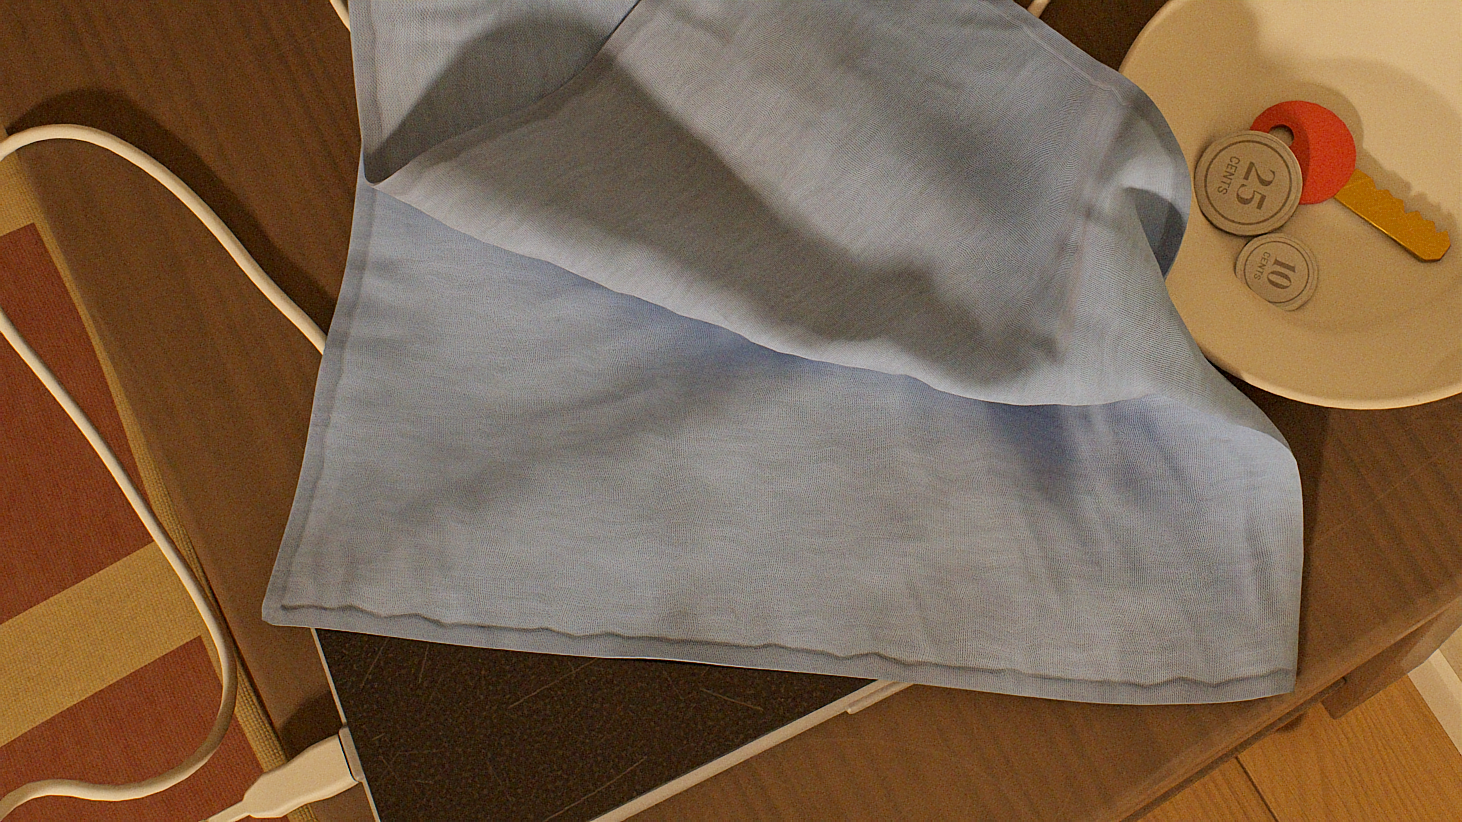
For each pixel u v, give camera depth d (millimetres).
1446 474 458
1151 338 435
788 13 494
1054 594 445
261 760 1236
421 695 448
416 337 483
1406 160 476
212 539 473
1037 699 447
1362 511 456
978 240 475
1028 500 453
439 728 446
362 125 492
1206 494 457
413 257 487
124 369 490
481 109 497
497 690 447
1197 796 1197
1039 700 447
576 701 445
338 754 447
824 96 489
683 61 496
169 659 1262
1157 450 459
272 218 501
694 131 493
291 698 459
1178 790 1037
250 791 446
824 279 477
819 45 493
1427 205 472
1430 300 463
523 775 441
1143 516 453
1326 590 451
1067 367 442
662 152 494
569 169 483
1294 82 485
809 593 448
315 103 511
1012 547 448
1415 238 467
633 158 492
